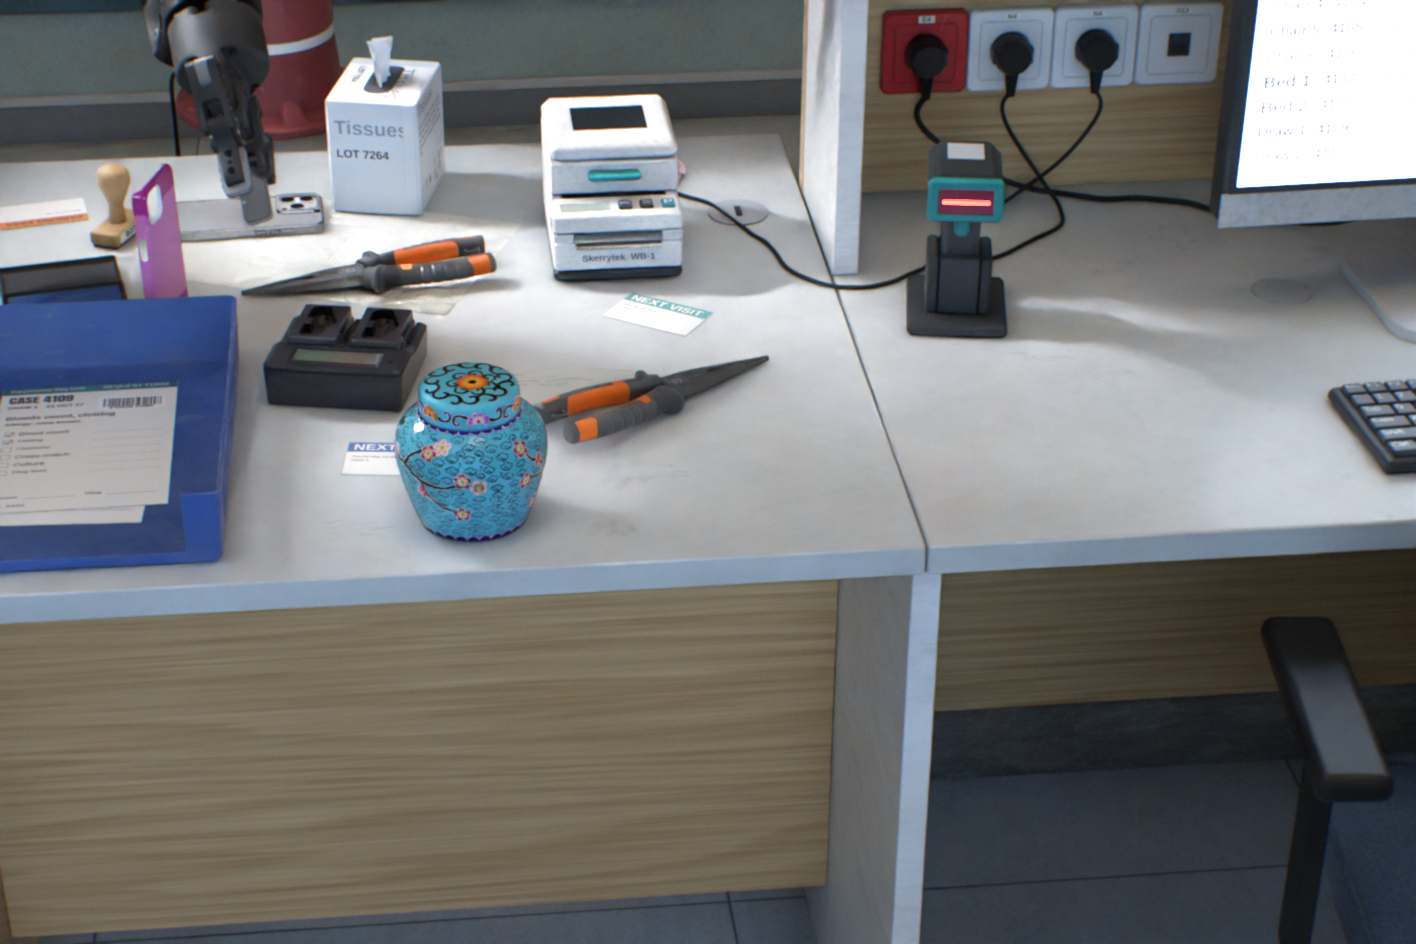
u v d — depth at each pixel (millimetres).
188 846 2599
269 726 2537
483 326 2407
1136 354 2363
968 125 2643
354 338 2287
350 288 2473
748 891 2889
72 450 2195
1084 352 2366
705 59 4727
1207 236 2578
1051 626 2964
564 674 2542
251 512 2122
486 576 2052
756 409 2273
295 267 2512
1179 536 2100
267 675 2507
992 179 2291
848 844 2548
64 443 2205
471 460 2031
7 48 4583
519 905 2868
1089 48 2575
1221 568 2948
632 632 2525
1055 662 2990
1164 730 3061
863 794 2439
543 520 2113
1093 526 2107
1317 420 2259
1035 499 2143
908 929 2318
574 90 4724
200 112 2028
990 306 2418
